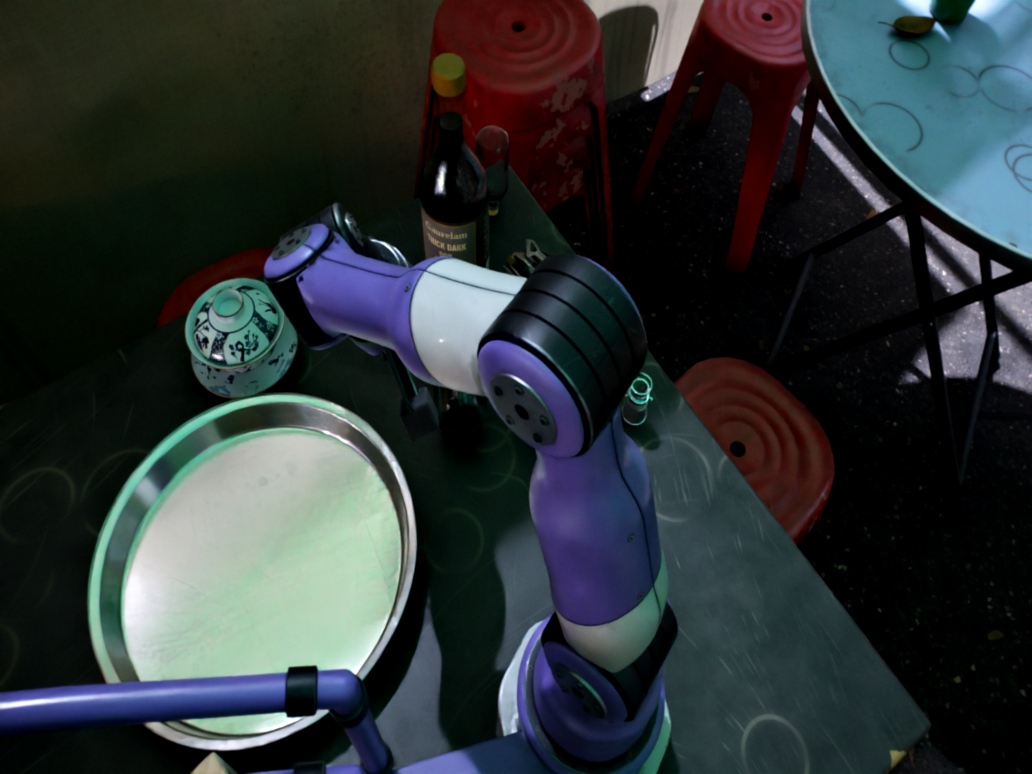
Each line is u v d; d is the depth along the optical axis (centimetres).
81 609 72.7
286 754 67.5
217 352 79.6
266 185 163.5
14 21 117.3
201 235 161.7
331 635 72.1
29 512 77.0
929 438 173.3
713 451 83.4
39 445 80.5
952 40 118.8
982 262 168.3
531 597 74.9
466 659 71.9
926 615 153.9
